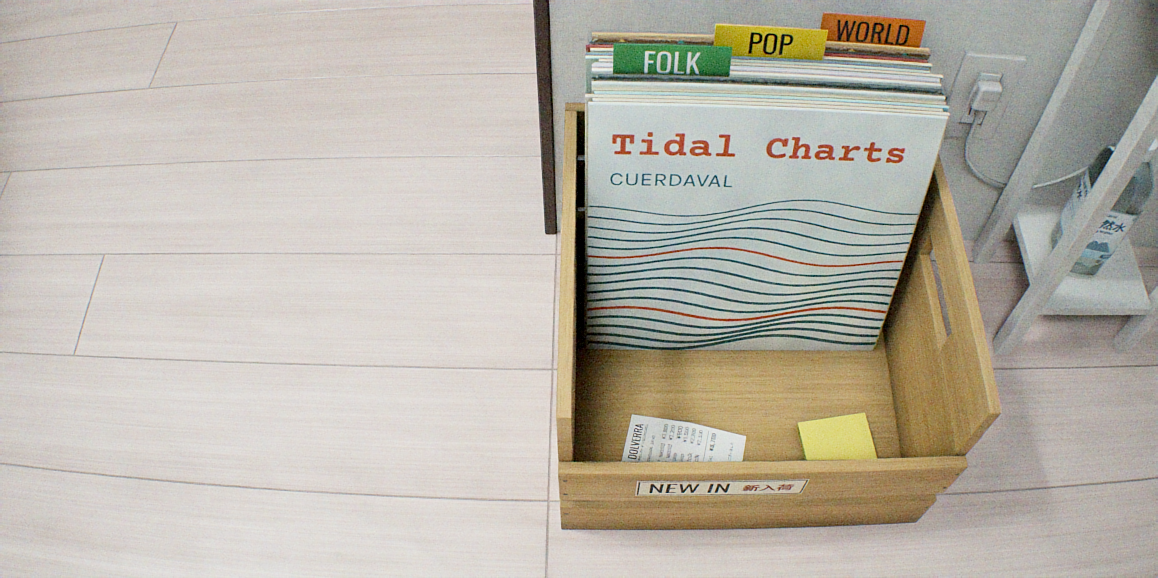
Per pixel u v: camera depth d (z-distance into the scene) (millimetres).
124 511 906
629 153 801
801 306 937
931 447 833
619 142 792
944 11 785
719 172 813
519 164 1149
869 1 784
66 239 1104
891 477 781
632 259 895
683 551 885
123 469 932
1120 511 882
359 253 1082
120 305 1047
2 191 1155
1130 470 908
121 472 930
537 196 1121
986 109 860
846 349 986
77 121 1220
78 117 1225
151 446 948
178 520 902
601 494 813
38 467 931
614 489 802
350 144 1173
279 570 876
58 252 1093
